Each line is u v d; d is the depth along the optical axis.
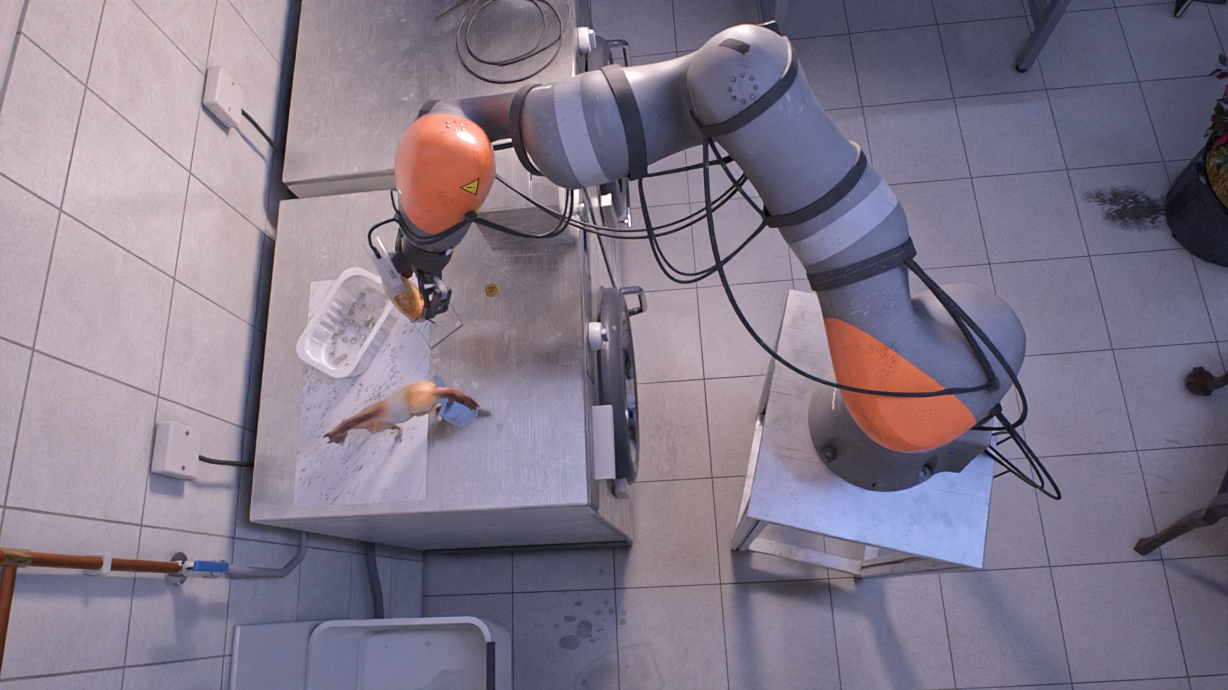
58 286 1.040
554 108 0.929
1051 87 2.557
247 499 1.452
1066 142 2.491
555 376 1.354
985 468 1.287
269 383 1.418
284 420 1.392
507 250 1.435
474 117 1.047
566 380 1.349
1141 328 2.284
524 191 1.300
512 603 2.275
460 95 1.557
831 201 0.886
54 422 1.016
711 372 2.410
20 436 0.960
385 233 1.482
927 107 2.591
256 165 1.573
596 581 2.264
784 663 2.135
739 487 2.294
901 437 0.939
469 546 2.091
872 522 1.284
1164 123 2.469
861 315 0.919
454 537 1.793
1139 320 2.292
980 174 2.495
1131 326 2.289
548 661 2.214
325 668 1.638
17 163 0.985
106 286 1.131
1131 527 2.124
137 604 1.141
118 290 1.155
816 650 2.134
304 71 1.626
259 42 1.615
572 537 1.922
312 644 1.601
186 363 1.304
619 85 0.922
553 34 1.574
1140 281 2.326
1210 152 2.186
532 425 1.332
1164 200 2.392
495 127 1.056
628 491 1.707
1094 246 2.377
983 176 2.492
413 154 0.954
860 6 2.743
